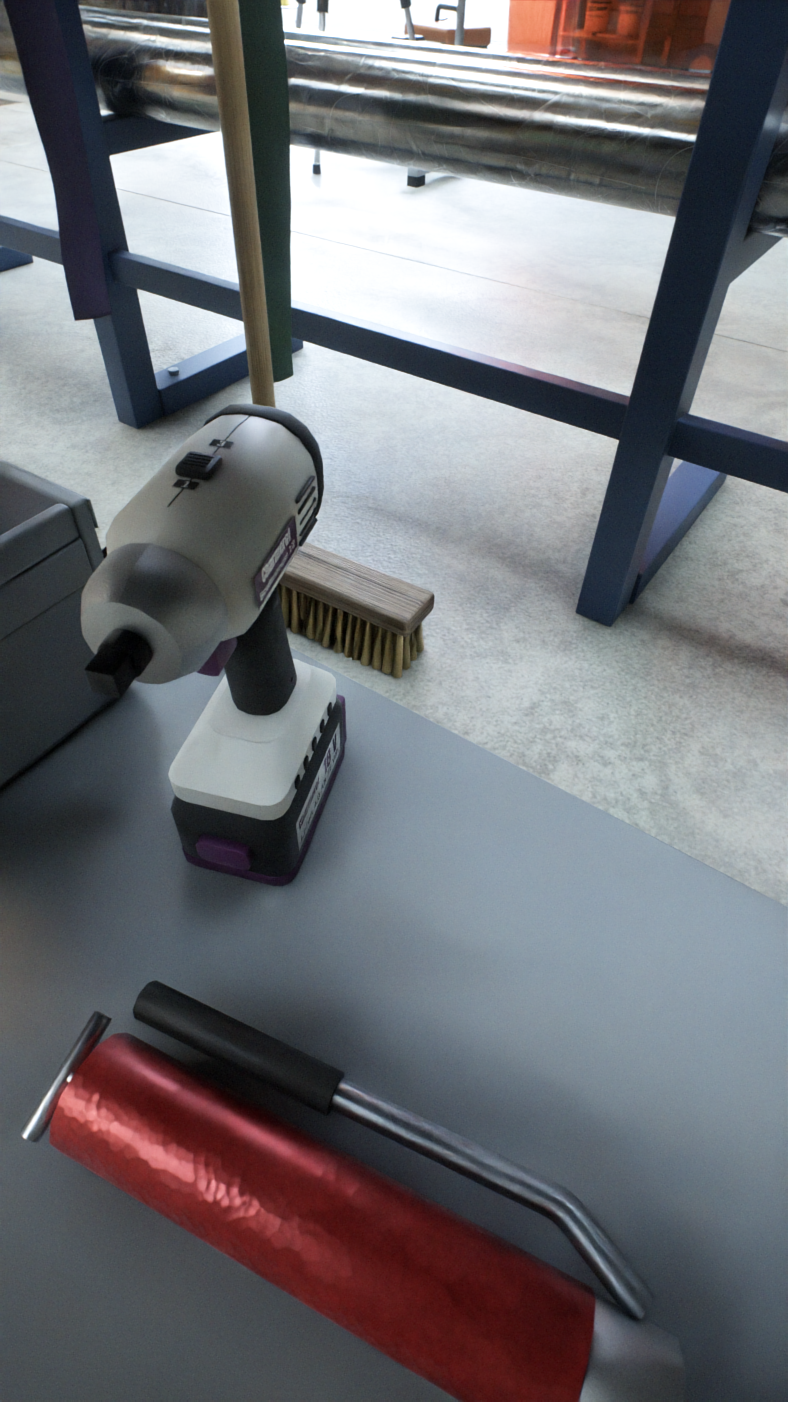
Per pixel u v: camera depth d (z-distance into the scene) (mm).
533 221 2207
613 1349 286
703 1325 331
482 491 1177
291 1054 362
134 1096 340
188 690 592
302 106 862
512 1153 375
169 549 300
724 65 577
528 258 1971
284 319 869
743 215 648
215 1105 343
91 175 1043
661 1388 278
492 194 2409
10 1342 323
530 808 520
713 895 476
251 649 400
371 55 821
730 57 572
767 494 1185
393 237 2076
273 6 673
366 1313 296
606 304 1749
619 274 1896
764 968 444
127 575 285
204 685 596
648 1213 359
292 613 923
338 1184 320
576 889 477
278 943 449
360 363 1499
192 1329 327
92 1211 356
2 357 1488
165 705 580
